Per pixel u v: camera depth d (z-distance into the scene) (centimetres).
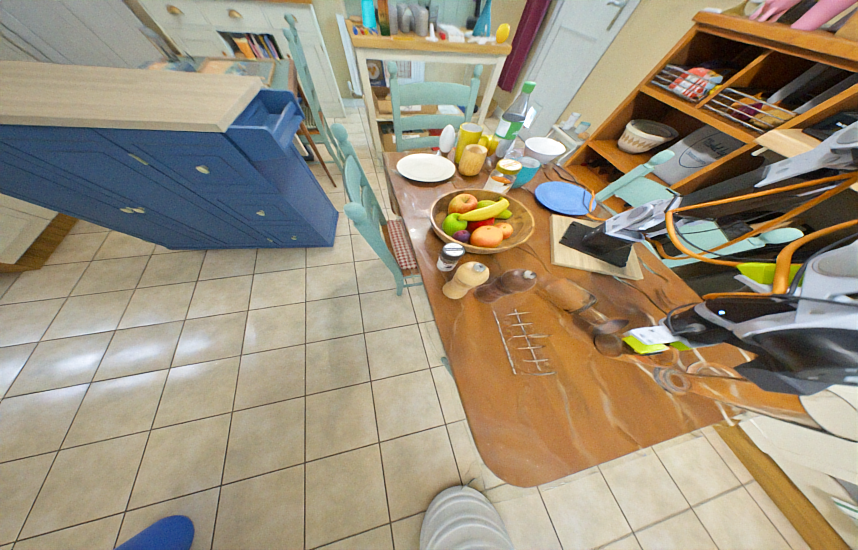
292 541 66.6
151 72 59.7
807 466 68.3
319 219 107.9
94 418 78.7
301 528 68.2
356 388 90.3
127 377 86.3
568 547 70.4
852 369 13.5
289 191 81.2
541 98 188.6
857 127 17.4
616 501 77.5
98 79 55.0
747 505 79.5
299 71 93.9
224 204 78.5
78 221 125.4
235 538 66.1
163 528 62.4
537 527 72.3
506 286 27.4
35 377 84.0
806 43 56.5
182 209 80.0
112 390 83.6
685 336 24.2
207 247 113.3
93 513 66.6
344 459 77.9
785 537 75.6
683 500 78.9
